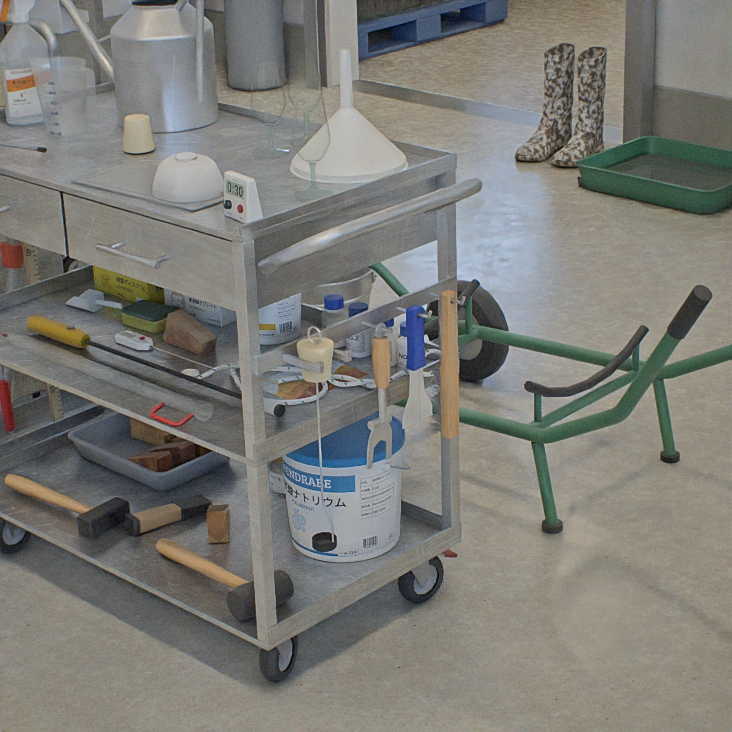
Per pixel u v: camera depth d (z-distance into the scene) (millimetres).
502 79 7337
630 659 3221
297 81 7412
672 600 3409
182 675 3221
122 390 3189
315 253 2916
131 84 3311
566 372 4459
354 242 2980
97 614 3432
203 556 3331
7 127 3410
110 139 3302
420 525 3418
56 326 3404
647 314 4811
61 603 3476
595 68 6110
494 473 3944
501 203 5771
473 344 4381
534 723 3044
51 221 3098
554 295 4970
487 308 4300
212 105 3372
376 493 3246
